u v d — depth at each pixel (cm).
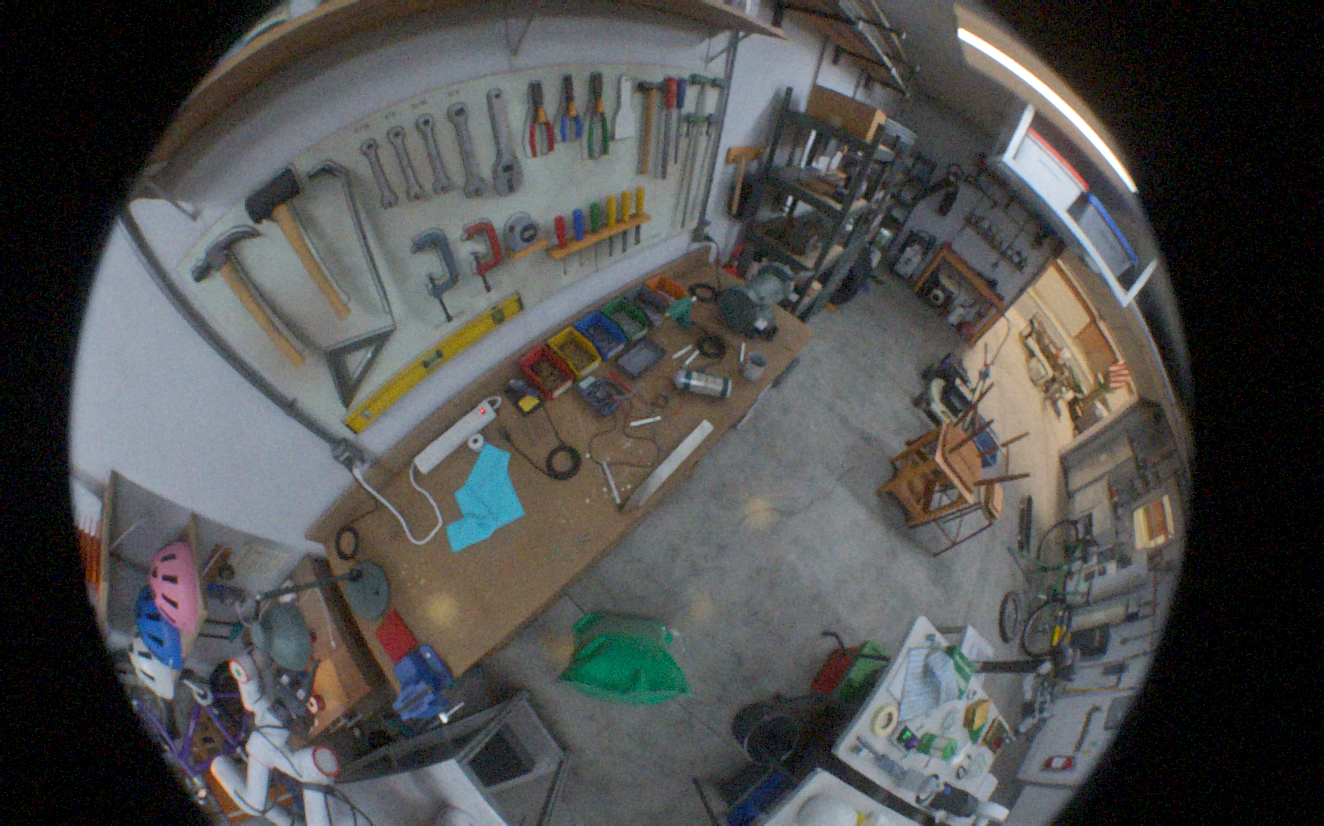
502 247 69.2
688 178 92.8
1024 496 192.9
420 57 20.7
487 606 76.0
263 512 53.0
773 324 126.4
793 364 230.1
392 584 75.2
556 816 99.2
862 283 237.4
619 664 84.2
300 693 33.5
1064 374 231.4
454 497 88.5
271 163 16.2
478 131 41.3
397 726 107.8
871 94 104.0
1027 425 241.6
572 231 80.9
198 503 31.0
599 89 46.8
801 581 165.2
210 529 35.9
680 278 135.8
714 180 104.3
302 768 20.3
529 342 105.5
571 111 47.9
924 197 236.9
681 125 70.5
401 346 66.5
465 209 54.1
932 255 292.4
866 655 105.0
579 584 161.7
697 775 115.4
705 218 117.5
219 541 39.4
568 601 157.5
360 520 82.3
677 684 77.9
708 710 133.6
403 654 66.2
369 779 44.5
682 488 187.7
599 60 41.2
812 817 49.1
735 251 146.6
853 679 102.2
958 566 165.0
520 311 87.5
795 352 120.1
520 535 85.2
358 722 81.3
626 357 112.6
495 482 90.7
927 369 238.8
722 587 163.7
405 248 50.4
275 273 30.0
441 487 89.5
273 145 14.1
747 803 85.0
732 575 166.7
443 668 65.8
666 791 110.6
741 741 110.8
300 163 20.6
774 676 141.3
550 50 33.6
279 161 17.3
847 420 215.5
